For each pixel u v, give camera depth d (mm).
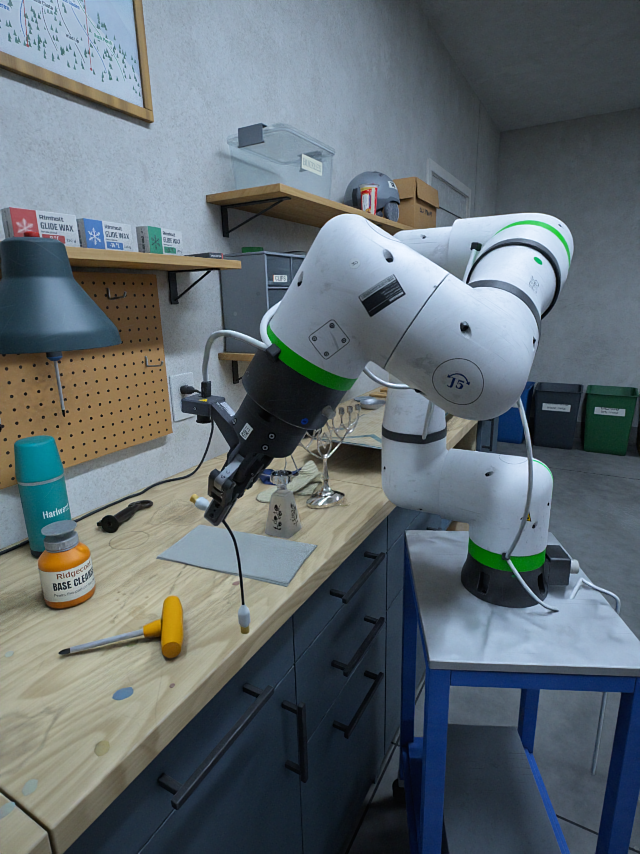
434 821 815
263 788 793
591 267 4244
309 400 460
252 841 780
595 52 2941
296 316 435
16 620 710
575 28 2667
